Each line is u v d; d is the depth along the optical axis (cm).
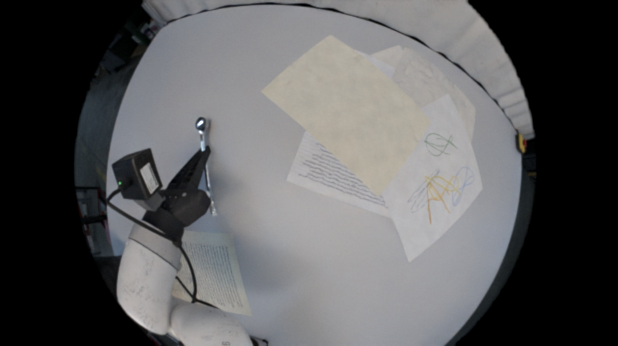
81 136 112.1
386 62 32.7
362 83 32.3
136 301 6.2
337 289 30.6
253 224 31.2
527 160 81.7
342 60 32.5
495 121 32.5
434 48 32.3
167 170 31.6
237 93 32.3
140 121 32.2
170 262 13.4
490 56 18.3
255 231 31.1
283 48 32.8
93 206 105.9
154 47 33.5
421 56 32.9
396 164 31.4
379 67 32.5
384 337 29.5
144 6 13.9
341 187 31.5
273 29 33.1
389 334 29.6
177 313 9.5
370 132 31.7
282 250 31.0
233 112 32.1
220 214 31.3
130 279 7.5
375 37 33.1
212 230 31.1
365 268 30.8
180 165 31.7
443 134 31.8
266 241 31.1
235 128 32.0
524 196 106.8
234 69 32.6
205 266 30.6
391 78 32.3
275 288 30.6
